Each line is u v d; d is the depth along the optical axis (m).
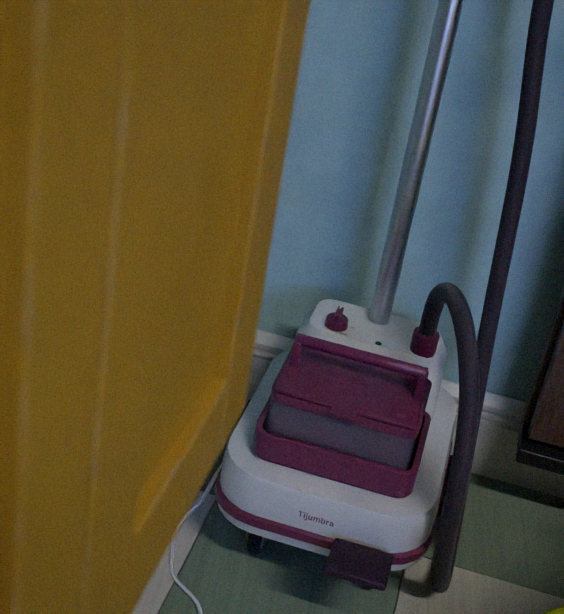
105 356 0.326
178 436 0.488
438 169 1.590
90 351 0.310
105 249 0.300
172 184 0.348
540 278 1.626
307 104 1.596
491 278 1.502
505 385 1.723
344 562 1.337
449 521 1.342
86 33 0.248
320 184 1.648
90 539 0.362
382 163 1.608
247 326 0.544
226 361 0.529
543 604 1.541
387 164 1.607
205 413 0.507
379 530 1.372
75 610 0.366
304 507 1.386
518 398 1.728
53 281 0.268
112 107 0.277
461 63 1.513
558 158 1.538
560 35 1.462
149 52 0.293
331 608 1.468
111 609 0.416
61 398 0.296
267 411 1.446
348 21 1.526
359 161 1.616
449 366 1.733
